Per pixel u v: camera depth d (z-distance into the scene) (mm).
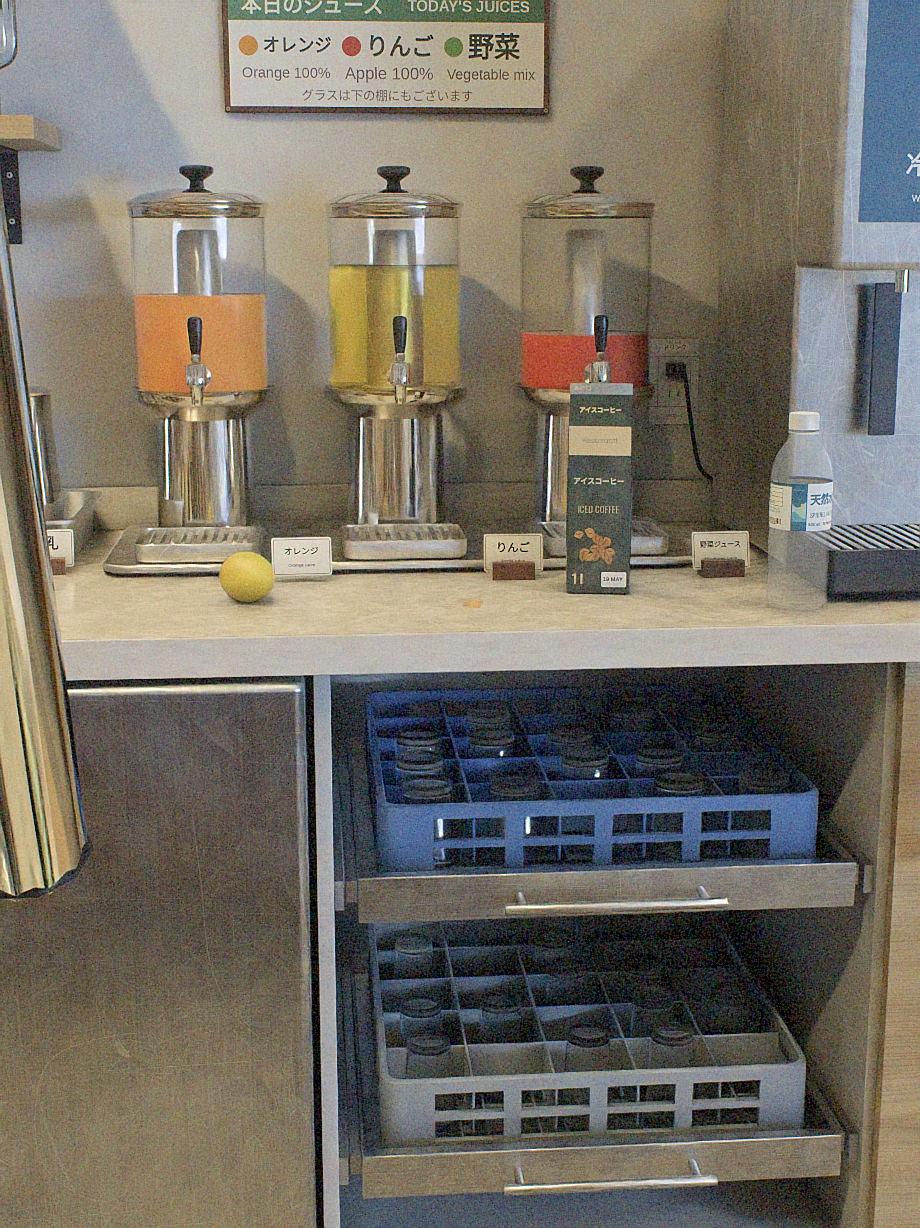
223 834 1742
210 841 1742
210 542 2025
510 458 2377
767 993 2312
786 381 1985
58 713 229
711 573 1996
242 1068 1798
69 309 2282
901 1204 1934
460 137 2279
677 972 2236
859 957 1931
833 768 2015
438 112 2262
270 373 2323
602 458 1867
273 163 2265
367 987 2393
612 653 1731
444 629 1726
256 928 1767
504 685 2437
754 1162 1920
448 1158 1886
